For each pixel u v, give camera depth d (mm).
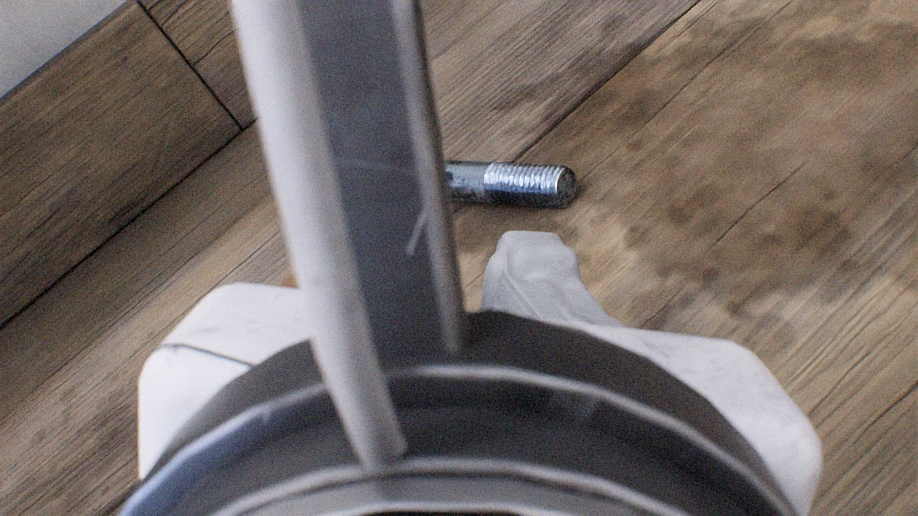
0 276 415
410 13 57
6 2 396
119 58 402
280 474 54
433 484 50
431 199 59
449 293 60
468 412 58
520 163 280
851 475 170
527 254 164
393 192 59
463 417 57
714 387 85
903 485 163
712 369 90
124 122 415
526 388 58
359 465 52
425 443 54
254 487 54
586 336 68
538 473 52
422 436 54
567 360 62
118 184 427
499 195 281
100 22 401
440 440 54
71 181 414
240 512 53
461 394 59
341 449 55
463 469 52
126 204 433
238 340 83
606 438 58
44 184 408
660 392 63
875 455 170
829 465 173
